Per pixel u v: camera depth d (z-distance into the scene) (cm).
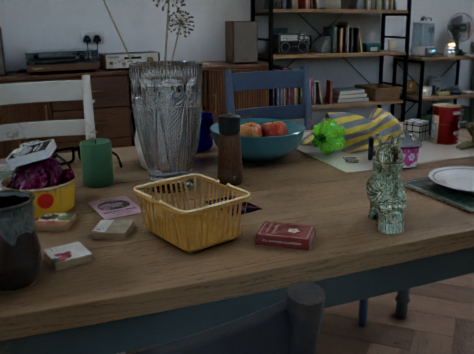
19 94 184.7
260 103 376.5
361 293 97.6
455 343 189.7
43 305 71.2
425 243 91.8
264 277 81.4
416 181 121.7
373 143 140.0
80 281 77.9
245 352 36.5
